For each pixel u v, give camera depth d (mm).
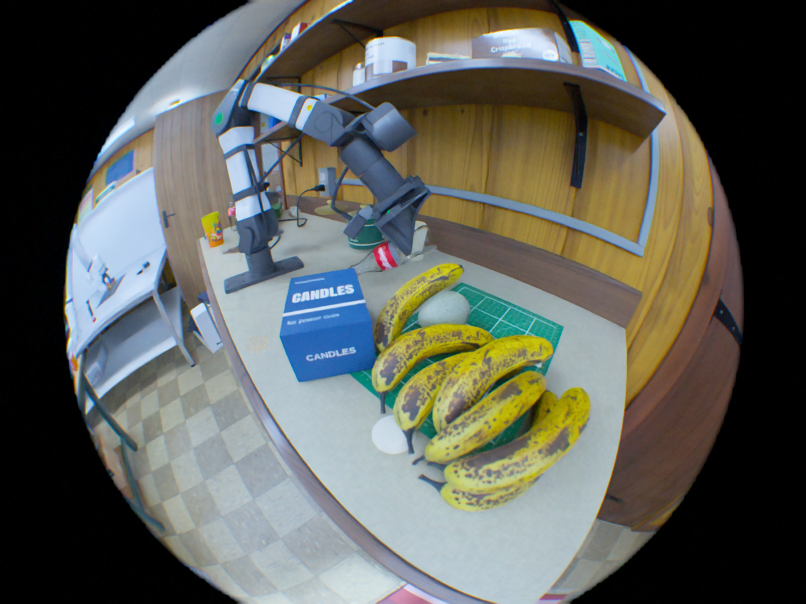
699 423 178
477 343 297
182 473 659
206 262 607
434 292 345
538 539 116
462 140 463
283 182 1137
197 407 1044
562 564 79
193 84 786
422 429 227
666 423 299
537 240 456
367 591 417
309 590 367
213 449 857
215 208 1514
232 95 242
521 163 404
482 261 552
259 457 894
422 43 362
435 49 357
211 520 514
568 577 280
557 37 124
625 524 375
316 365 264
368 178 340
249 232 408
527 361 234
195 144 1106
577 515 124
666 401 303
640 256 302
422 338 279
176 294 1710
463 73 227
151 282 923
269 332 349
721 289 129
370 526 144
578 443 194
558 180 368
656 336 313
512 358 227
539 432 148
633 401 373
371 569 520
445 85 291
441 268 343
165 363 1267
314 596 340
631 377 380
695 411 206
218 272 539
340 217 871
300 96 264
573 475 164
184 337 1545
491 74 211
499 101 336
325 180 811
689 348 232
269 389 260
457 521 147
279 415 232
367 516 152
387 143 304
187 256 1490
